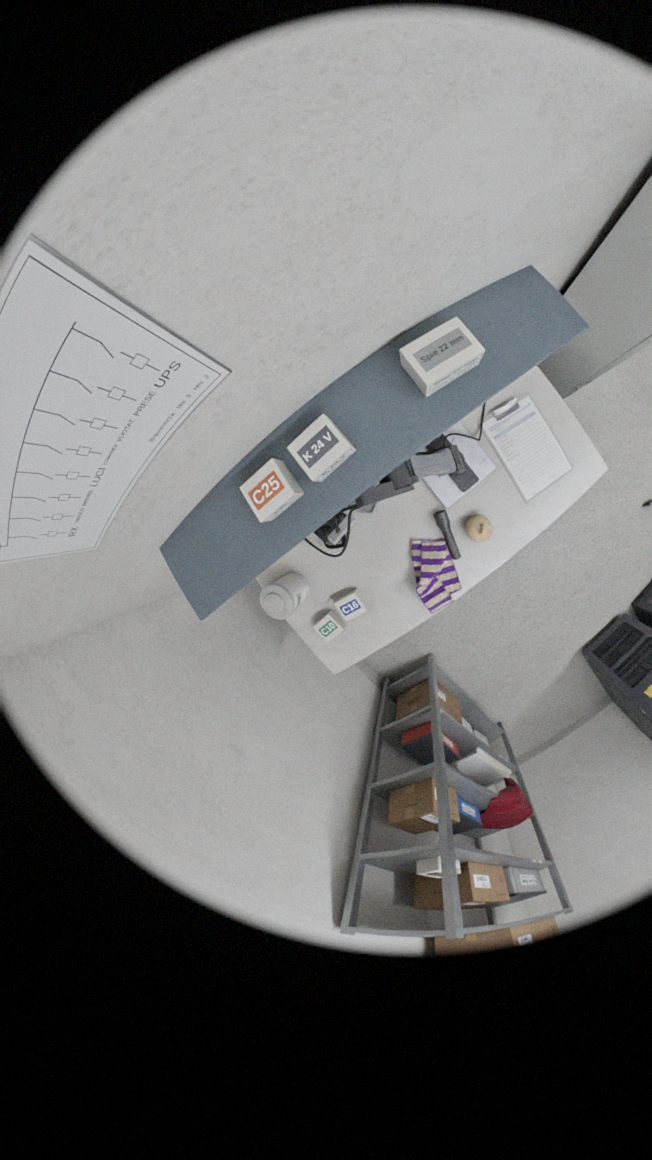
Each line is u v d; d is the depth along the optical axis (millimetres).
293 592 795
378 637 918
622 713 1459
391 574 927
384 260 296
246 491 451
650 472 1822
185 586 489
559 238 448
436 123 121
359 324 398
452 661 1774
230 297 203
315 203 166
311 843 375
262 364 328
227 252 157
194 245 128
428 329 507
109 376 149
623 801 697
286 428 501
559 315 510
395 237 266
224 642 922
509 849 754
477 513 934
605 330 726
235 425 397
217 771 427
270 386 383
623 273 514
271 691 940
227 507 495
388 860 370
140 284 116
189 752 407
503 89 79
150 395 213
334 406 502
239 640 1009
